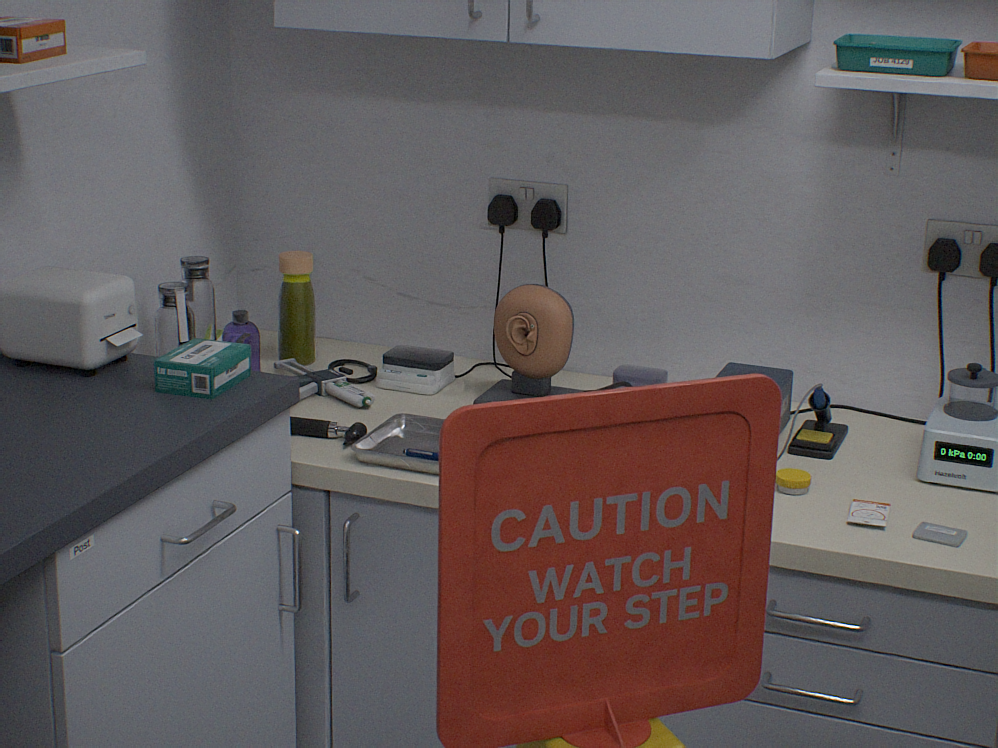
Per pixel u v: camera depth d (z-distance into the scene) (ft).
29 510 6.294
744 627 3.974
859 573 7.220
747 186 8.967
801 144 8.798
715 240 9.115
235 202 10.165
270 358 9.747
